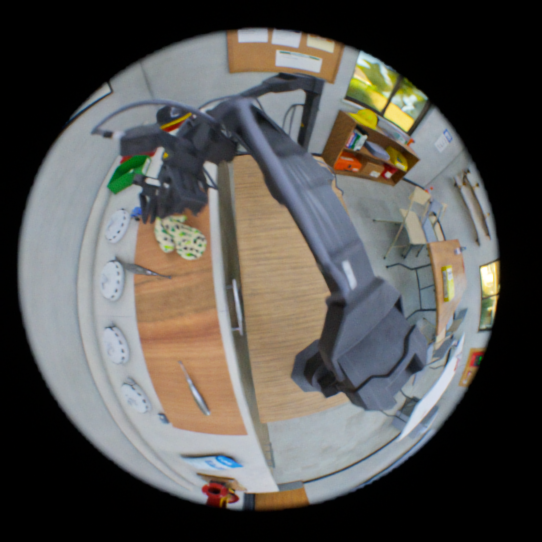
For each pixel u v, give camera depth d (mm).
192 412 271
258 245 485
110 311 324
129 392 234
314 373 332
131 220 388
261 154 54
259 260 476
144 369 294
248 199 521
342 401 369
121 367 285
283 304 450
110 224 337
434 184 1233
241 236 491
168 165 134
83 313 260
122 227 357
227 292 511
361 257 103
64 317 161
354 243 103
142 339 313
